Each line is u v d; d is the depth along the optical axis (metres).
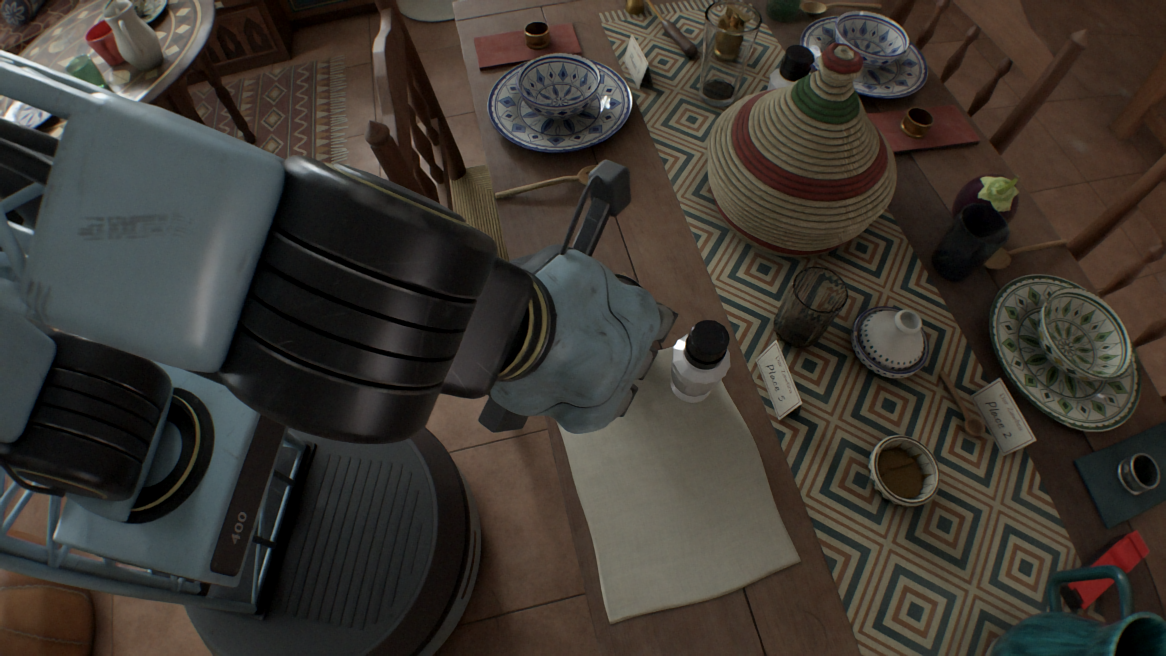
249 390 0.177
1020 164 1.902
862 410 0.711
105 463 0.475
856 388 0.725
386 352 0.184
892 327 0.701
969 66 2.150
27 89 0.134
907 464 0.660
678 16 1.084
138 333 0.160
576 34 1.063
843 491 0.665
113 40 1.320
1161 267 1.701
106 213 0.149
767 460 0.686
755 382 0.731
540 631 1.266
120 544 0.561
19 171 0.164
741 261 0.817
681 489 0.671
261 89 2.117
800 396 0.721
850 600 0.610
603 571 0.631
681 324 0.773
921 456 0.661
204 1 1.501
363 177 0.182
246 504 0.623
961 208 0.786
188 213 0.156
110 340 0.160
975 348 0.750
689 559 0.635
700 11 1.091
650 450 0.693
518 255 0.829
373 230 0.170
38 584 1.084
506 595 1.302
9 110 1.307
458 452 1.458
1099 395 0.702
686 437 0.700
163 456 0.606
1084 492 0.655
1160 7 2.545
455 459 1.450
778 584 0.622
